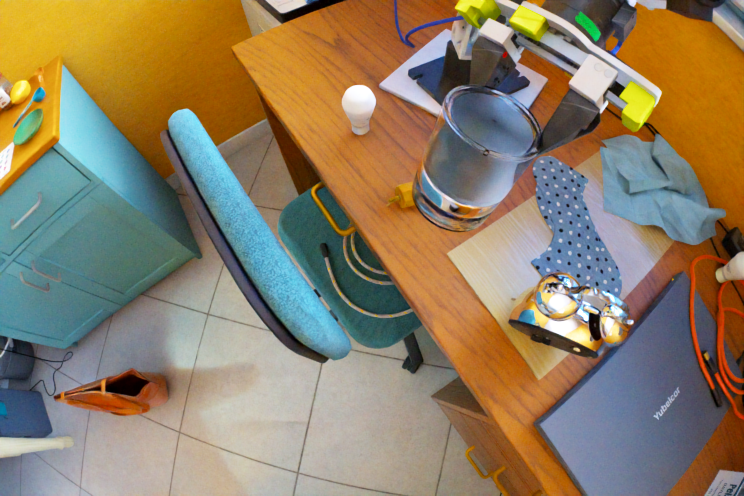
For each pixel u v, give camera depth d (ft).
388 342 2.261
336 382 3.607
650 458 1.087
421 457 3.342
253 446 3.351
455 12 2.065
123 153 2.904
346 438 3.409
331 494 3.198
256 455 3.319
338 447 3.375
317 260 2.425
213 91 3.548
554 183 1.561
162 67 2.862
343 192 1.560
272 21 2.324
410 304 1.432
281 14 2.120
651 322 1.287
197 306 3.858
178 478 3.170
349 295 2.345
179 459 3.250
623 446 1.116
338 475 3.272
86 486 2.996
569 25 0.583
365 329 2.271
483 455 2.560
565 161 1.637
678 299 1.319
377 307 2.320
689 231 1.502
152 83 2.935
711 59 1.210
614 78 0.585
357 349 3.726
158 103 3.186
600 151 1.653
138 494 3.050
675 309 1.304
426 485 3.237
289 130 1.689
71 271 2.611
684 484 1.082
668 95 1.619
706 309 1.299
